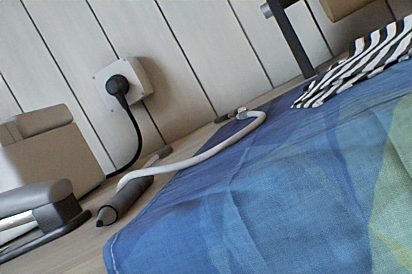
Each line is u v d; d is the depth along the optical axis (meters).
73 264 0.260
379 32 0.486
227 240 0.226
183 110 0.865
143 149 0.894
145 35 0.850
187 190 0.290
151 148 0.891
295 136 0.275
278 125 0.354
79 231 0.374
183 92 0.859
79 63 0.882
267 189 0.221
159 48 0.850
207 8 0.822
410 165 0.203
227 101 0.848
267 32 0.812
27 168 0.582
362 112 0.227
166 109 0.871
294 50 0.650
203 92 0.852
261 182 0.223
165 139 0.883
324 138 0.222
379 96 0.253
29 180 0.576
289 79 0.822
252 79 0.833
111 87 0.793
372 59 0.380
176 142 0.804
